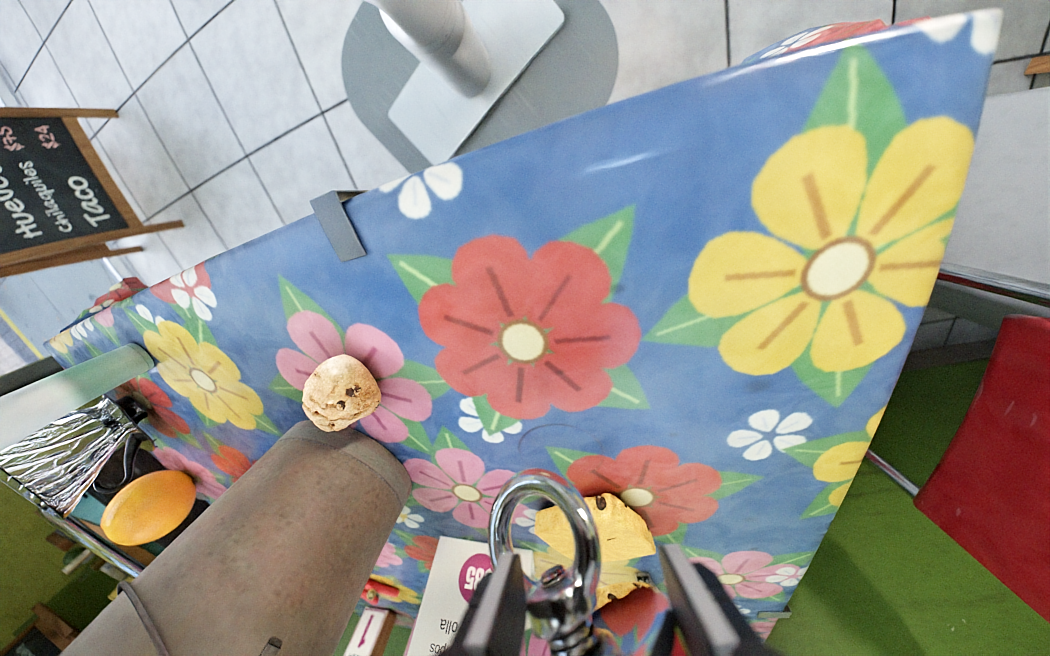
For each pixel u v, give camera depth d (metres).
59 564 0.818
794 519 0.178
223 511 0.140
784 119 0.085
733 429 0.148
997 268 0.316
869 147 0.084
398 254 0.129
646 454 0.167
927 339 0.799
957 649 0.329
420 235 0.123
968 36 0.065
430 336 0.149
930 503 0.300
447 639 0.203
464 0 0.393
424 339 0.151
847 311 0.110
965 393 0.654
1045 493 0.199
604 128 0.095
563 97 0.443
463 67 0.355
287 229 0.133
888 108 0.078
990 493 0.241
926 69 0.071
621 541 0.184
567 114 0.453
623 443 0.166
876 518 0.507
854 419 0.134
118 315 0.190
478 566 0.243
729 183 0.096
